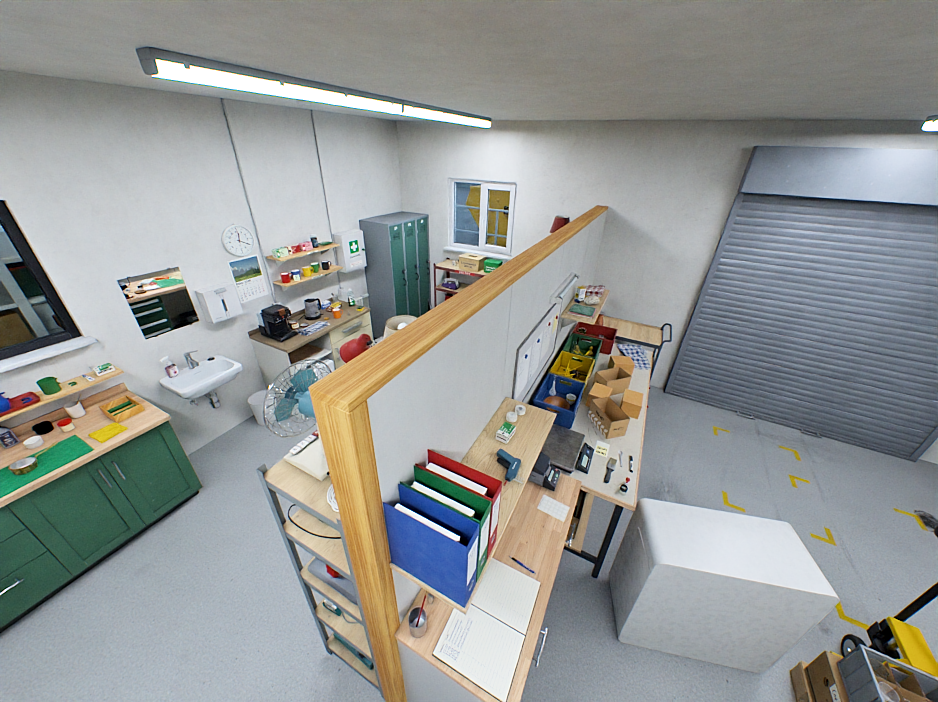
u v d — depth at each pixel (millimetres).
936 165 2597
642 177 3636
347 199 4231
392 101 2456
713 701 1919
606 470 2199
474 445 1658
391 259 4502
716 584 1716
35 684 1894
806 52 1104
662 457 3458
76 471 2158
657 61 1272
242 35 1135
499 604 1463
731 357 3899
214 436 3482
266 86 1715
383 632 1351
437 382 1173
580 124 3693
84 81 2184
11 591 2030
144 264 2665
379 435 940
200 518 2753
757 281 3523
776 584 1643
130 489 2439
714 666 2051
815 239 3203
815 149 2847
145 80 2102
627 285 4151
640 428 2547
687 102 2210
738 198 3286
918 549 2713
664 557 1737
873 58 1142
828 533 2806
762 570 1697
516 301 1736
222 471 3149
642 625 2001
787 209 3209
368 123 4232
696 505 2994
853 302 3253
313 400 850
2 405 2112
